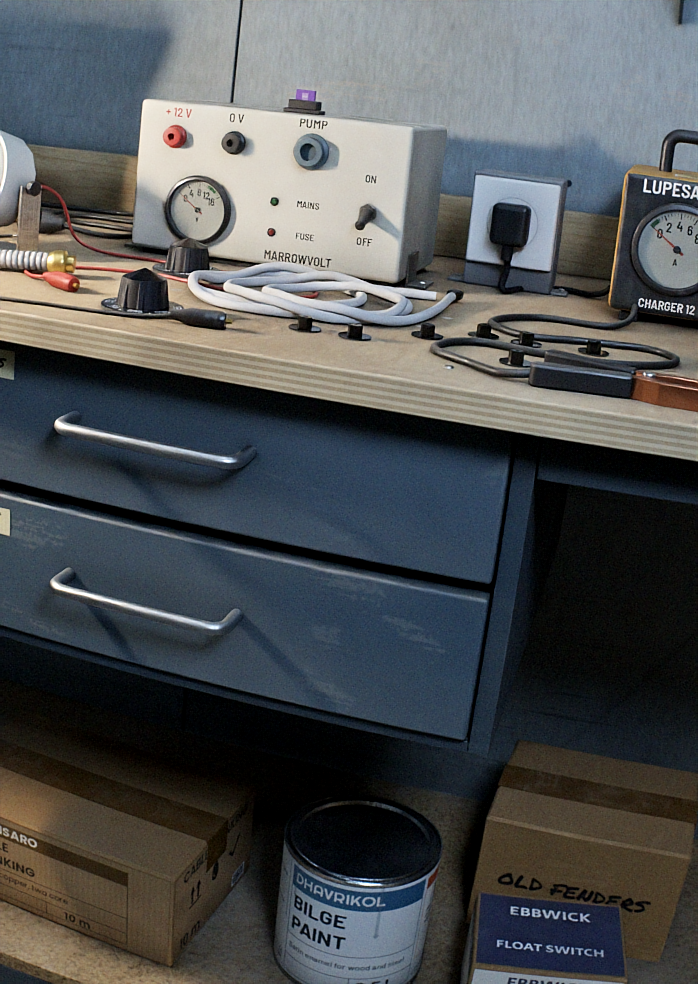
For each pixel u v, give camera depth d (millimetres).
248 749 1525
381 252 1102
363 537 838
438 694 841
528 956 1010
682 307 1049
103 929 1097
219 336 843
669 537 1363
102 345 834
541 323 1020
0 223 1065
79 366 880
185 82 1443
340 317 924
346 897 1033
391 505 829
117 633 907
